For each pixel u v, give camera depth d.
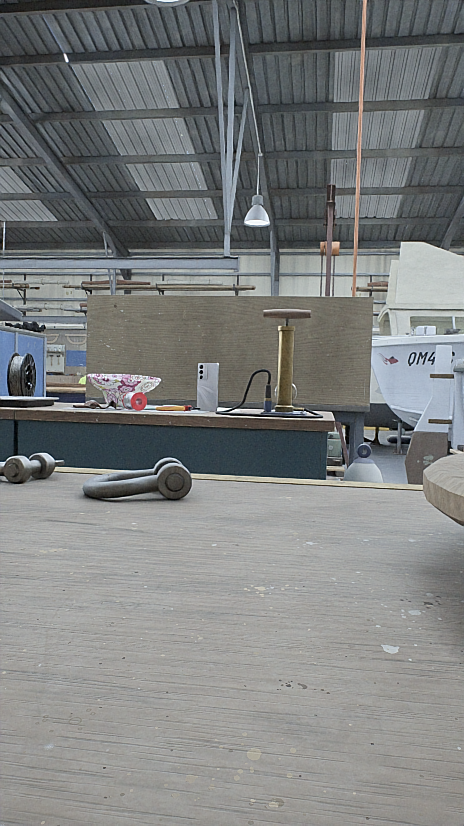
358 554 0.337
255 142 10.596
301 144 11.290
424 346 6.995
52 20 8.662
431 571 0.309
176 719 0.166
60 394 7.242
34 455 0.563
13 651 0.204
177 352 3.633
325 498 0.506
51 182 13.182
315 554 0.334
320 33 8.622
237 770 0.144
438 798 0.136
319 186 12.735
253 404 3.581
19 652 0.204
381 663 0.203
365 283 15.666
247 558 0.323
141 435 1.883
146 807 0.131
